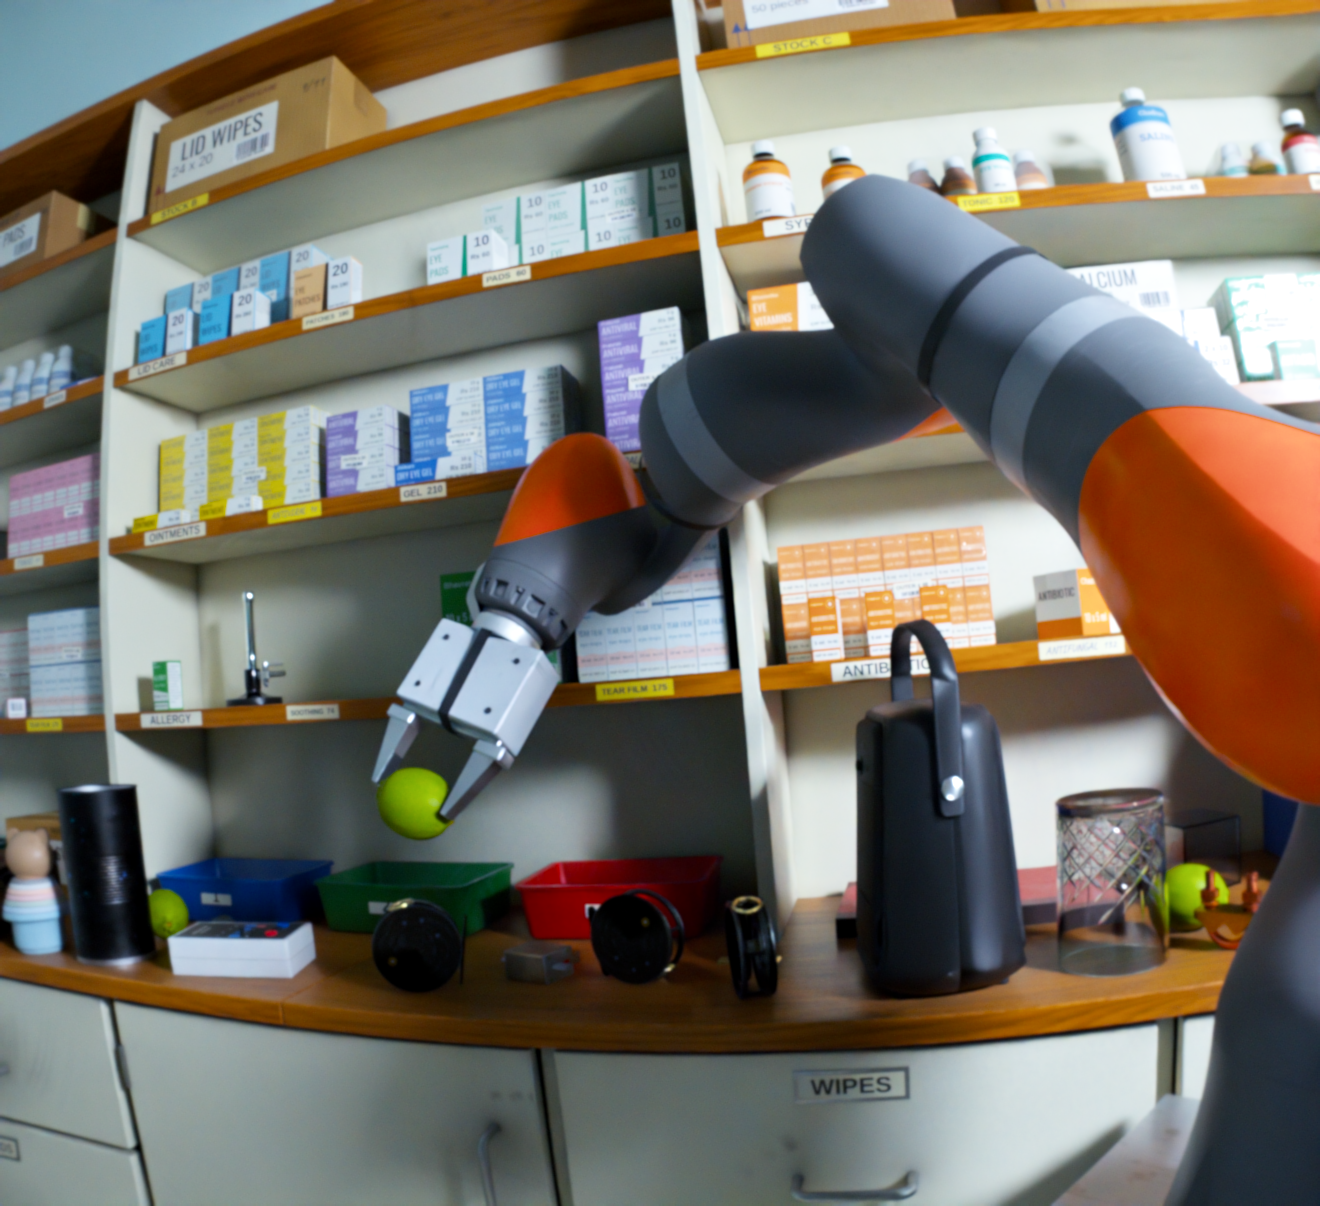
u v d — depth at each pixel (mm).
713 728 1191
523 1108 774
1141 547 393
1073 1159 665
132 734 1207
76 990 889
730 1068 736
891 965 734
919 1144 696
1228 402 399
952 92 1116
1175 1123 582
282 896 1129
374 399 1334
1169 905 776
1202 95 1083
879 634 973
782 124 1193
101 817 940
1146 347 470
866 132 1198
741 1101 732
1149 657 389
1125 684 1079
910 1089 702
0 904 992
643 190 1137
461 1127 785
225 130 1233
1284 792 341
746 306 1219
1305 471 338
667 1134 743
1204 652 348
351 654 1313
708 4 1253
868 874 783
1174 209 952
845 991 780
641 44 1283
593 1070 762
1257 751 336
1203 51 982
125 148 1384
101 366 1476
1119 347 481
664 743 1203
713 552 1018
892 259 592
